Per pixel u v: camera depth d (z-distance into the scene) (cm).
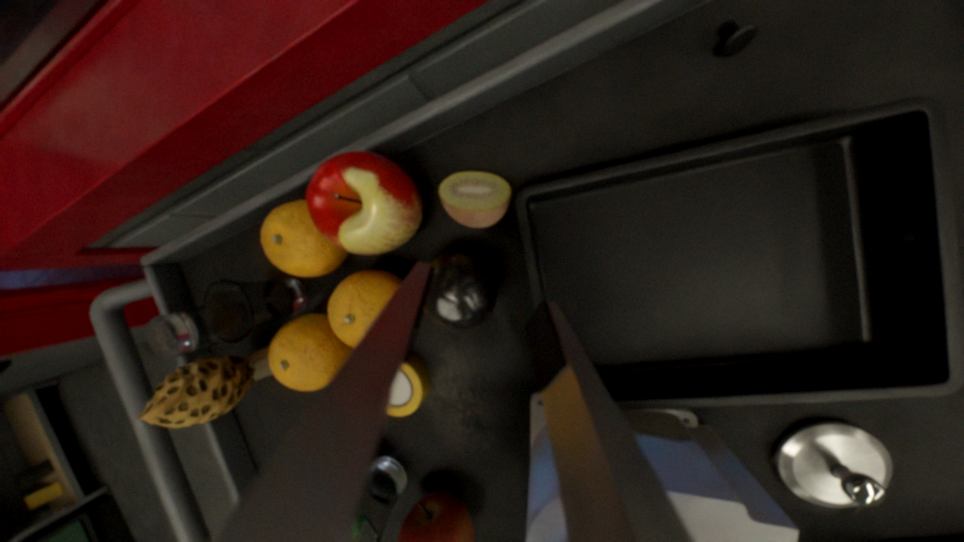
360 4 17.3
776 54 17.0
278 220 20.0
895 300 15.4
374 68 22.6
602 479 5.8
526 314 22.3
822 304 17.4
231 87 19.9
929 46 15.3
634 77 18.9
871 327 16.8
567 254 20.7
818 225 17.1
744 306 18.4
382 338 6.3
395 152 23.5
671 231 19.0
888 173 14.8
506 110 21.1
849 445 17.4
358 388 5.1
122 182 25.3
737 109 17.8
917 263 14.2
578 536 5.9
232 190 35.3
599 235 20.1
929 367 14.4
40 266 34.8
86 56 23.1
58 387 192.6
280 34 18.4
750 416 19.3
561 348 8.8
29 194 27.1
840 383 15.2
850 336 17.2
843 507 18.0
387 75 25.3
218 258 29.6
